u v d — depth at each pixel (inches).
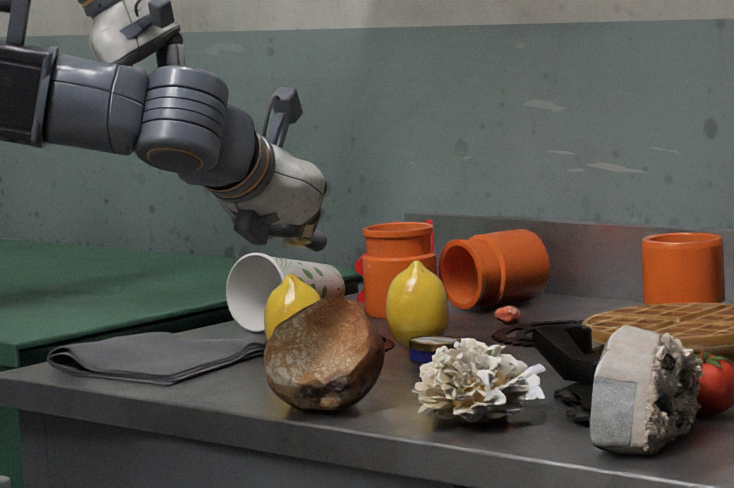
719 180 79.12
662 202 81.07
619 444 55.81
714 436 58.10
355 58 91.35
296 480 64.13
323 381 62.63
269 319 70.53
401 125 89.98
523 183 85.73
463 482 58.41
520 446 58.09
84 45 103.97
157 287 87.35
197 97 58.11
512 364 60.95
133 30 77.79
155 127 57.79
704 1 78.60
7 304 84.65
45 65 57.20
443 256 82.03
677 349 57.29
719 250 73.18
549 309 80.97
